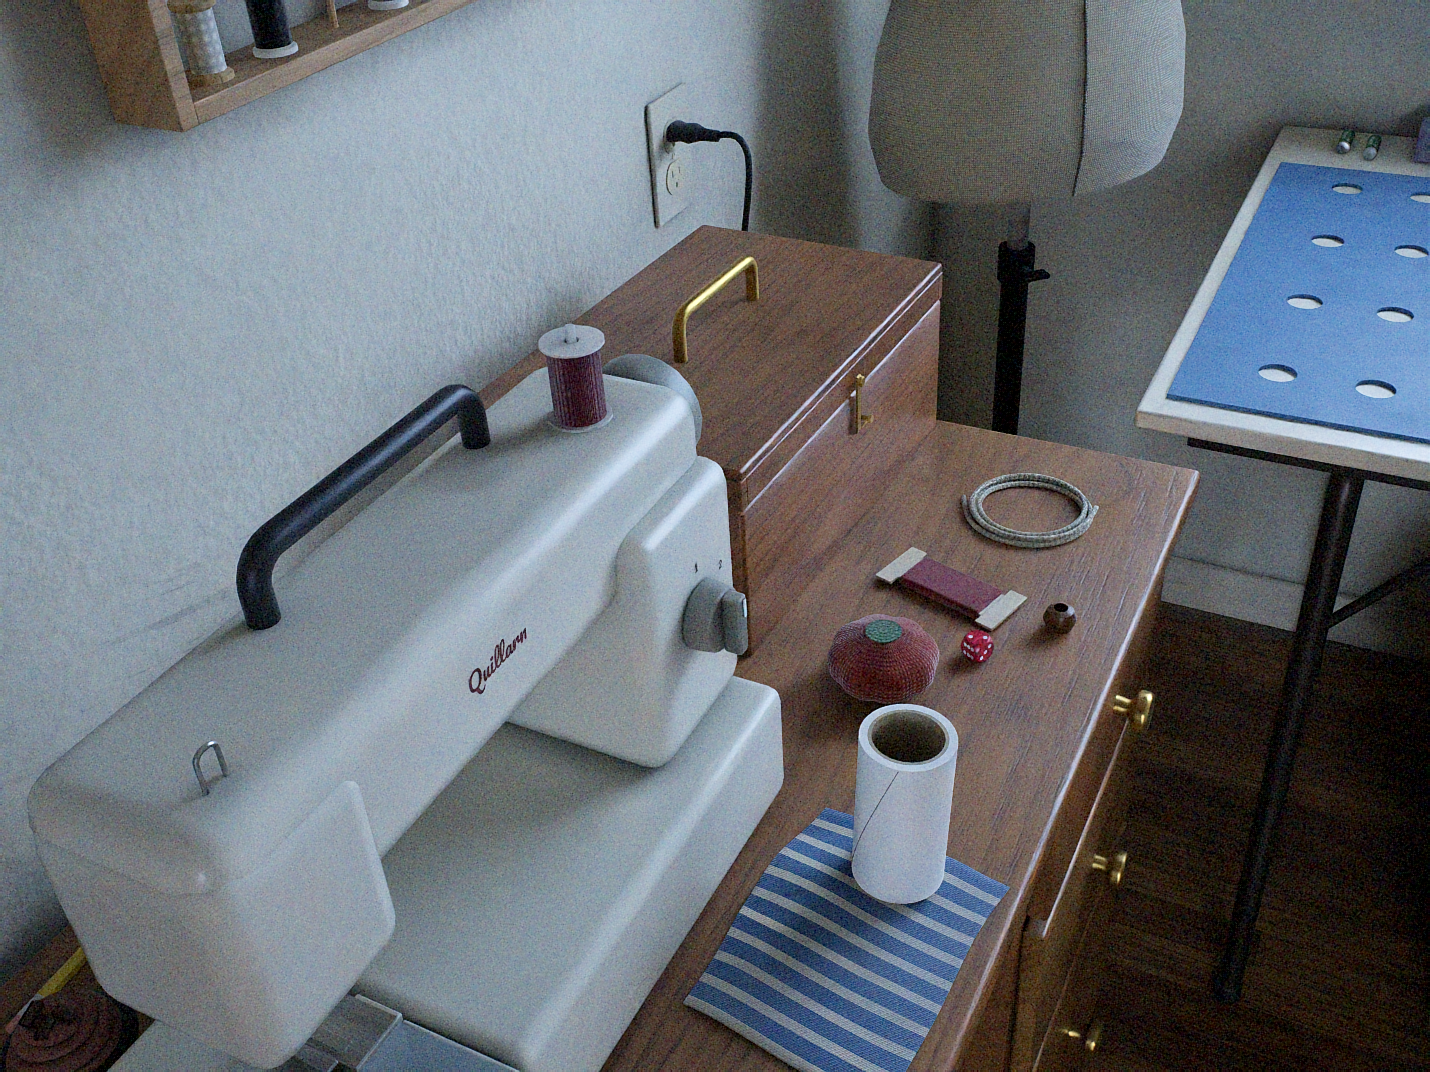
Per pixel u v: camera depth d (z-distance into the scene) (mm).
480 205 1060
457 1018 637
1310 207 1501
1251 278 1369
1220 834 1790
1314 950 1637
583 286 1216
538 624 624
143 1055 630
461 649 575
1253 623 2128
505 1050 623
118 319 785
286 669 547
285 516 570
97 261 764
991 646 943
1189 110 1785
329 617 573
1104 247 1933
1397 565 1983
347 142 917
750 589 935
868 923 771
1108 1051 1544
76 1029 678
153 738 519
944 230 2030
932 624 983
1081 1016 1331
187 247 818
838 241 1720
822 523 1021
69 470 778
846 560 1051
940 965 745
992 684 927
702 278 1118
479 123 1037
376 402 1001
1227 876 1733
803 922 773
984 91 1402
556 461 663
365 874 542
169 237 804
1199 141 1800
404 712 547
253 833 487
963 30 1385
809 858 808
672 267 1139
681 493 711
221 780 498
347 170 923
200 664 553
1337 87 1692
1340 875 1724
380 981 655
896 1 1431
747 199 1277
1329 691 1995
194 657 558
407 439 623
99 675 829
